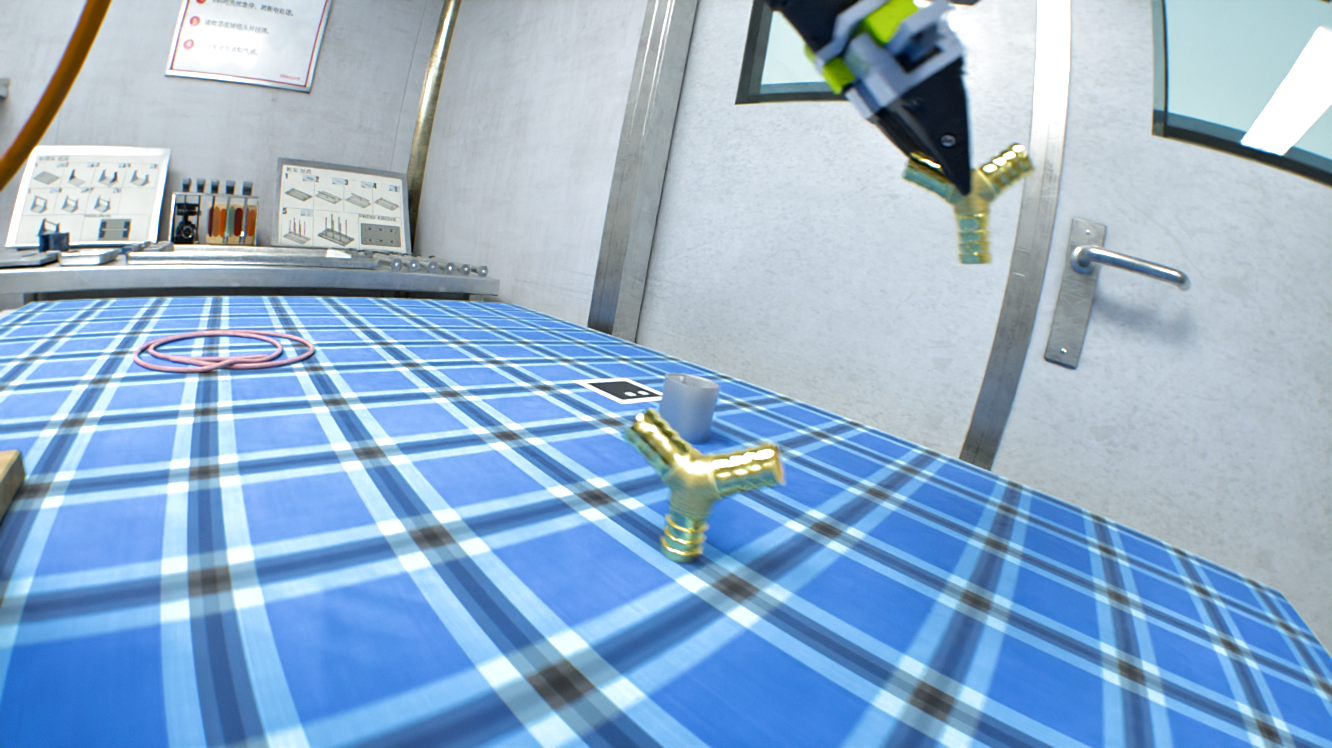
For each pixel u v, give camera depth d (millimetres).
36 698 62
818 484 358
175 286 642
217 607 129
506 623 168
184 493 180
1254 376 319
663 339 948
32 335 297
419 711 121
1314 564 249
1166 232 383
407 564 186
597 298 969
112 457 181
